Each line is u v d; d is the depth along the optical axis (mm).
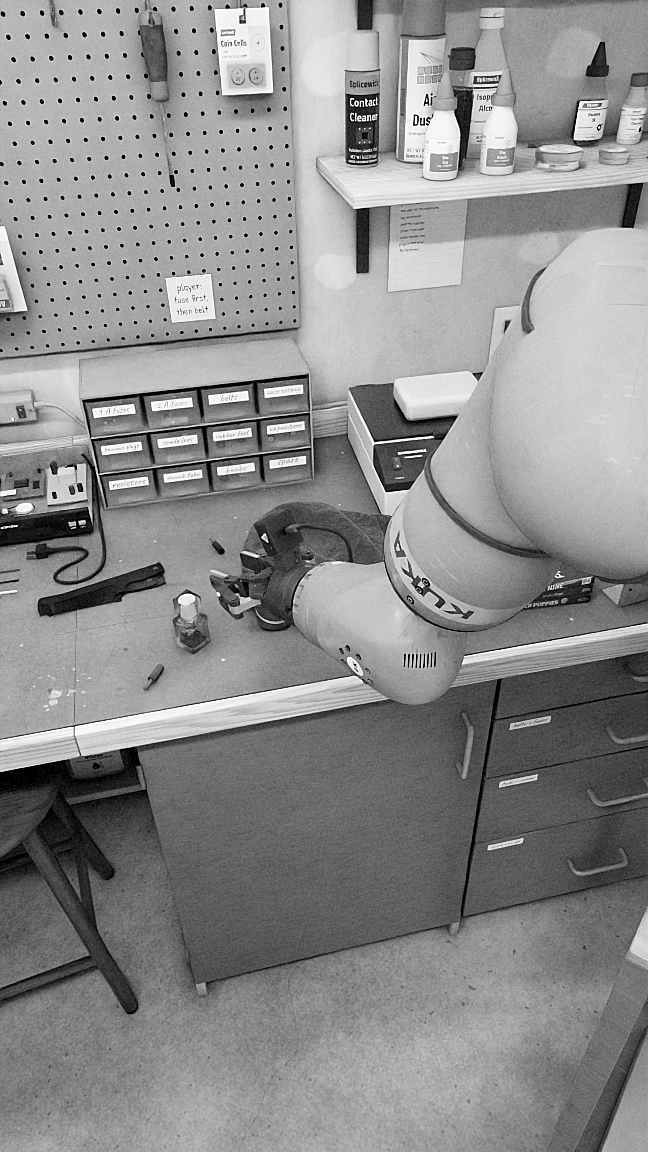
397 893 1537
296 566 930
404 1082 1523
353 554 1289
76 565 1303
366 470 1458
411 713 1222
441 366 1607
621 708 1334
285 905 1473
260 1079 1532
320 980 1670
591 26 1302
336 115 1294
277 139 1274
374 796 1331
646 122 1411
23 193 1242
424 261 1467
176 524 1388
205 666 1117
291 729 1183
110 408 1315
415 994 1645
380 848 1429
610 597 1211
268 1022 1609
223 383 1331
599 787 1468
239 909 1446
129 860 1894
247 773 1221
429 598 641
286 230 1360
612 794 1492
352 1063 1550
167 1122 1482
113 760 1783
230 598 950
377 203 1147
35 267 1308
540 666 1152
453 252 1469
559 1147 1088
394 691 790
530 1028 1593
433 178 1180
